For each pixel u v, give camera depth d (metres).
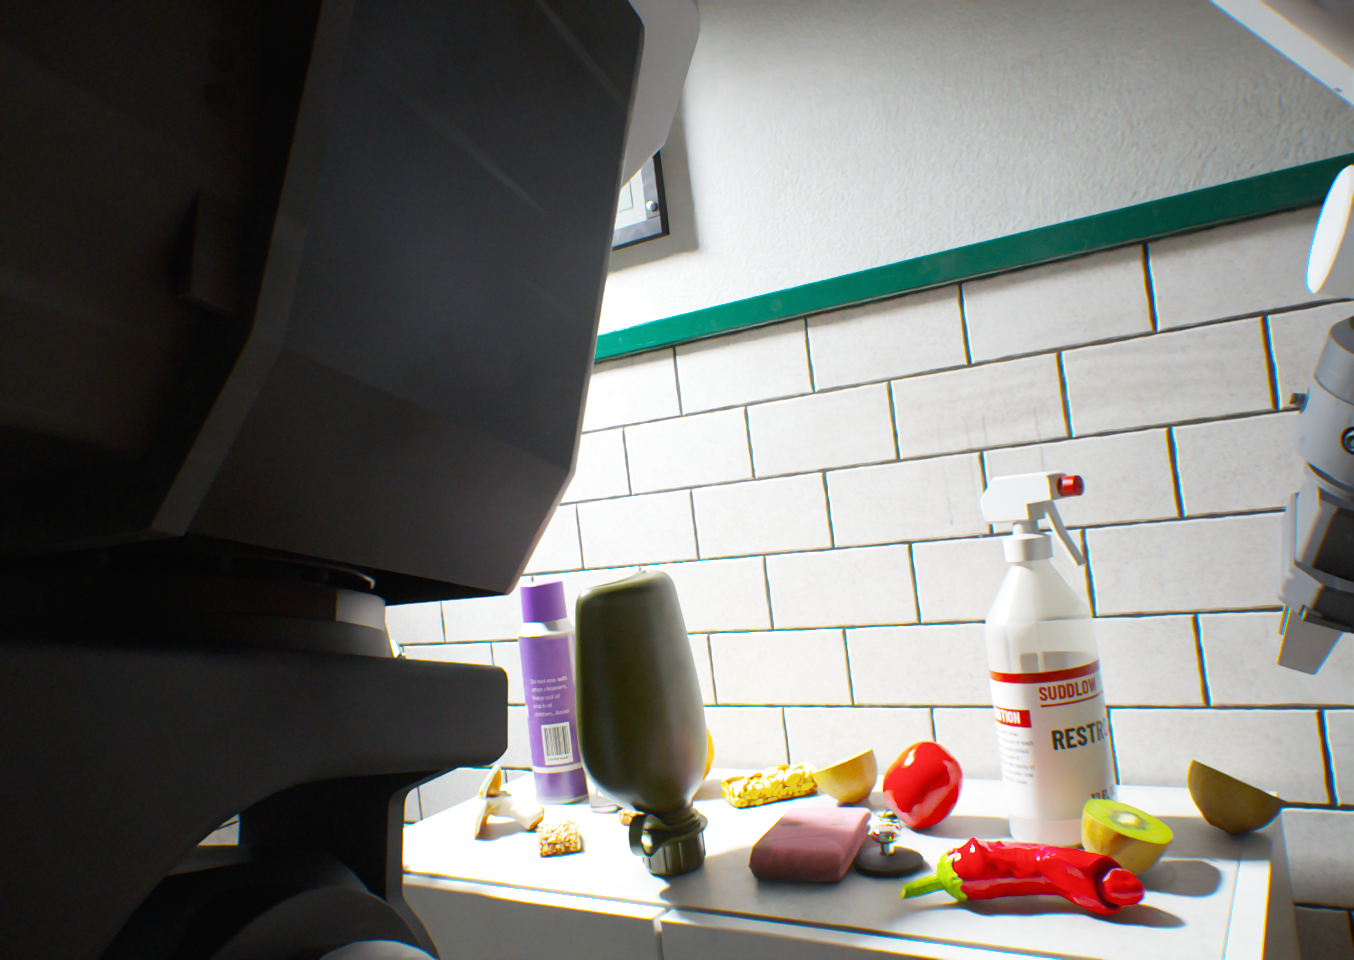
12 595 0.229
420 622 1.294
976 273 0.900
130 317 0.184
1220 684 0.815
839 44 0.973
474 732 0.300
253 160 0.199
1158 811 0.771
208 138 0.189
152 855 0.198
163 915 0.229
